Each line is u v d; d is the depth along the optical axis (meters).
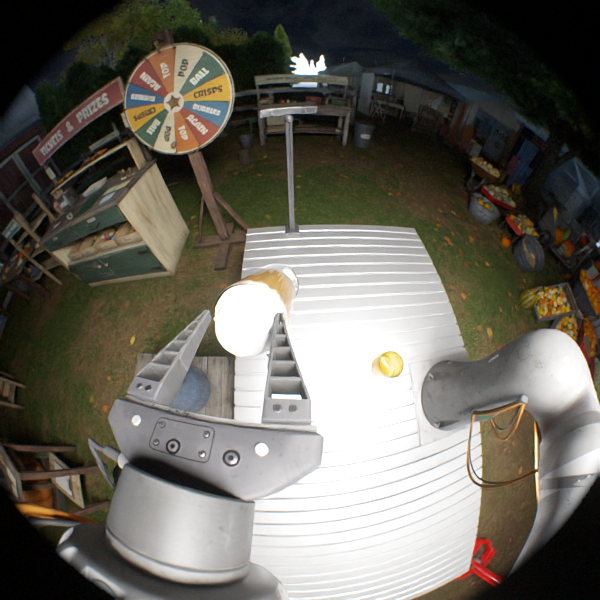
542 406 0.135
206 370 0.702
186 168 2.798
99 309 1.433
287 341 0.132
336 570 0.224
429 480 0.365
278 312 0.161
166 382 0.097
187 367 0.122
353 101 3.567
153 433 0.065
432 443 0.426
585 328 0.781
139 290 1.541
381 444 0.445
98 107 0.496
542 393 0.137
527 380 0.169
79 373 1.103
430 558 0.187
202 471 0.056
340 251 0.775
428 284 0.701
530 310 1.363
